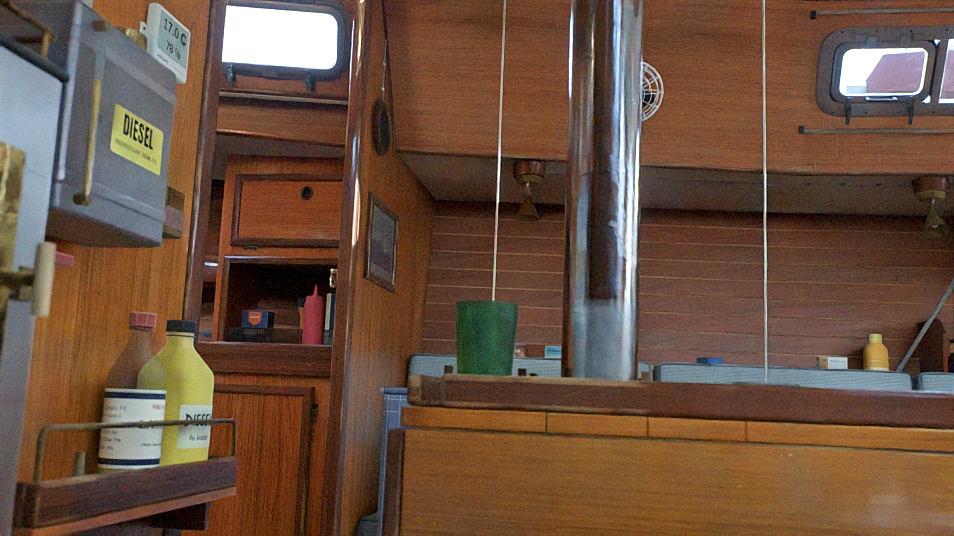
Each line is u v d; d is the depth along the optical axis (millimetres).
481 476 822
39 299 564
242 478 2061
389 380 2465
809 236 2995
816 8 2360
